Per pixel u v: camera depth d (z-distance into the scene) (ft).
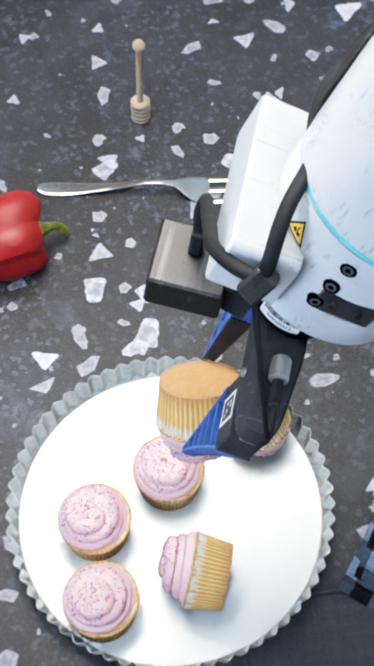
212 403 2.261
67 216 3.559
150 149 3.699
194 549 2.797
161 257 1.889
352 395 3.245
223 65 3.889
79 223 3.546
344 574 2.976
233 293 1.893
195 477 2.968
